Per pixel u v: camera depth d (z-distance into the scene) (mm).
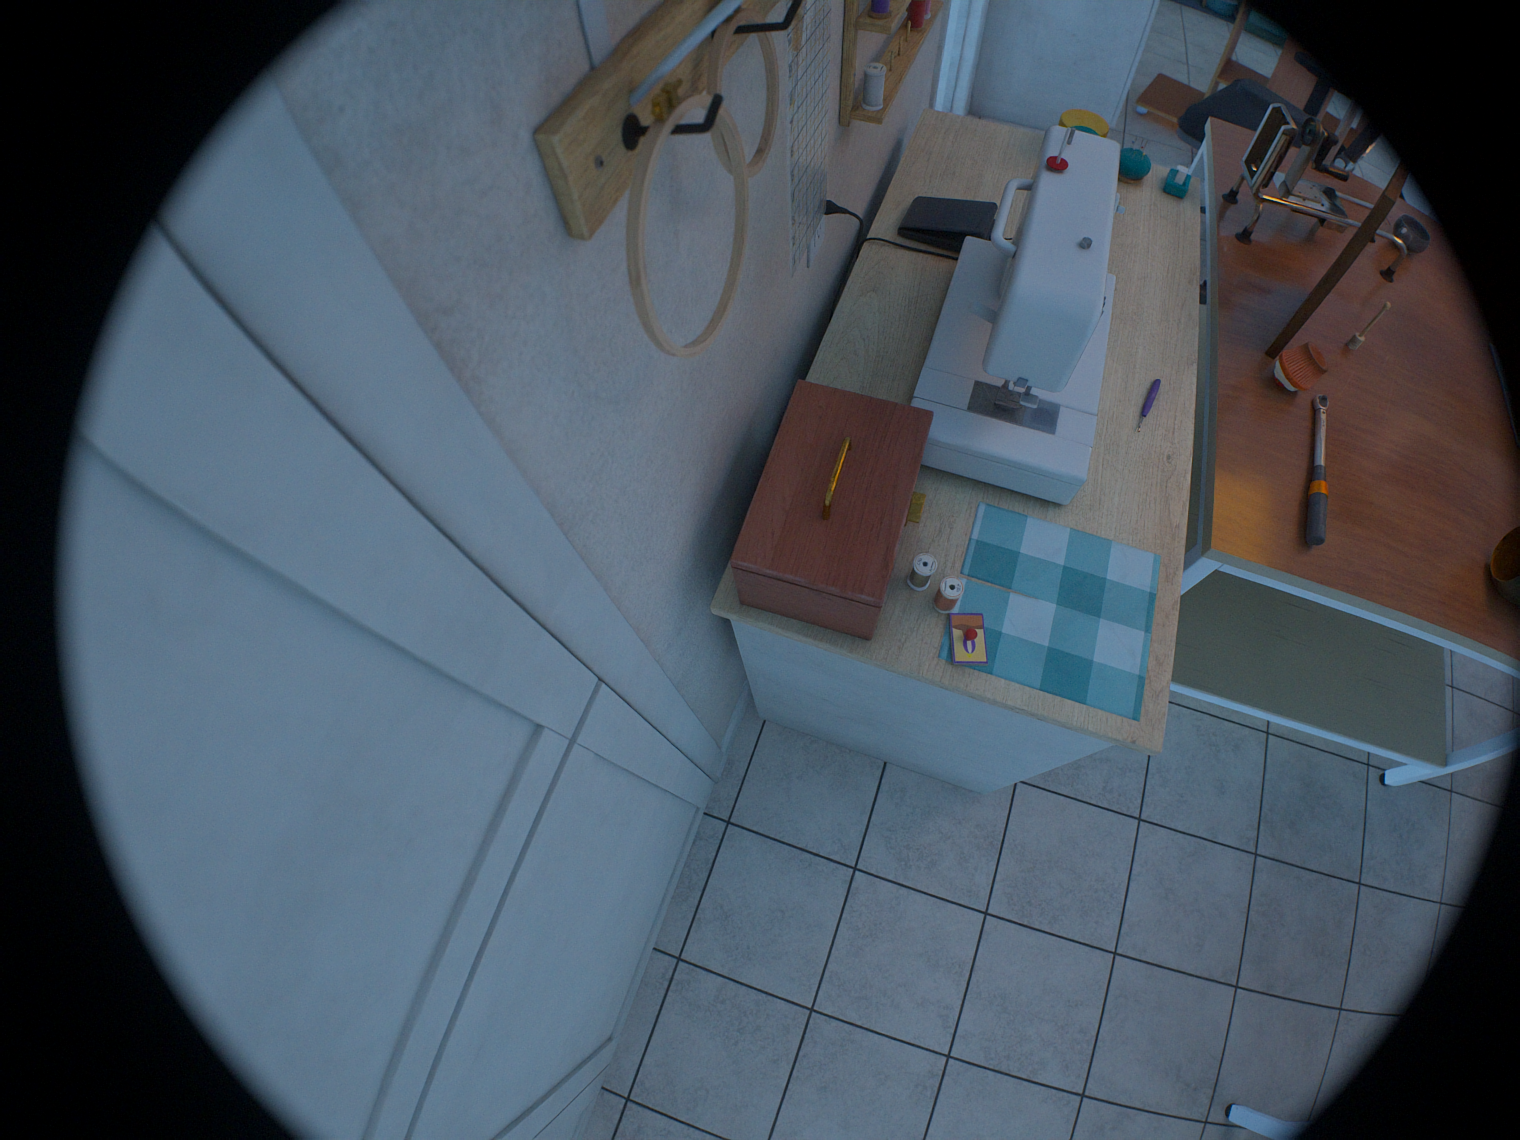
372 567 285
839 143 880
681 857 1267
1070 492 848
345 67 202
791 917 1360
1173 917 1339
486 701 429
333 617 279
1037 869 1389
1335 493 908
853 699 1072
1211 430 971
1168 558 856
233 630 228
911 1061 1244
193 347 175
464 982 487
